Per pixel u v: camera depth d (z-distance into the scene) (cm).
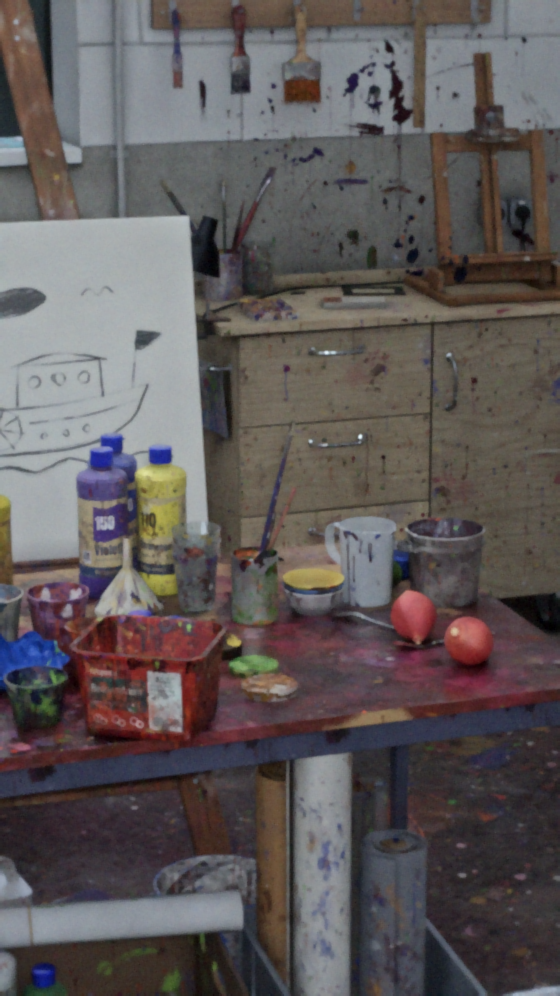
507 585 544.8
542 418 535.9
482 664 313.5
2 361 368.8
